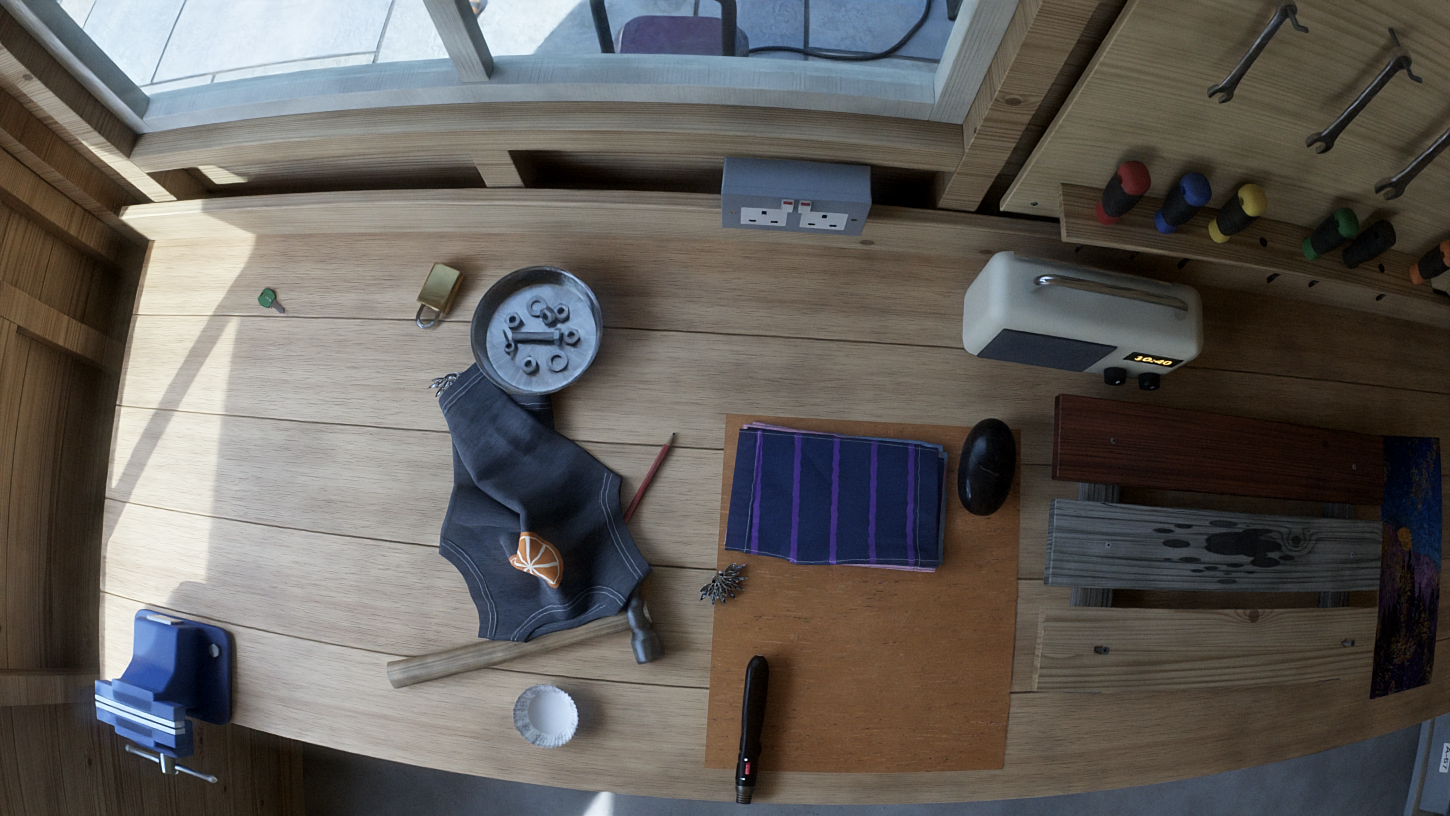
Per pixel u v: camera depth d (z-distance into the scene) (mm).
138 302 1038
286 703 928
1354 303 994
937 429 991
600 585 948
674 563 964
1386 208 721
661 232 1024
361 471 987
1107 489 943
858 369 1007
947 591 953
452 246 1043
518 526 948
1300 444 929
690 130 830
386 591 958
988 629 943
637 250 1038
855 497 963
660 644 946
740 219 914
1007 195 878
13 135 736
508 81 807
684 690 935
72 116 720
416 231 1043
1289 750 895
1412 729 1696
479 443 967
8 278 857
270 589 957
